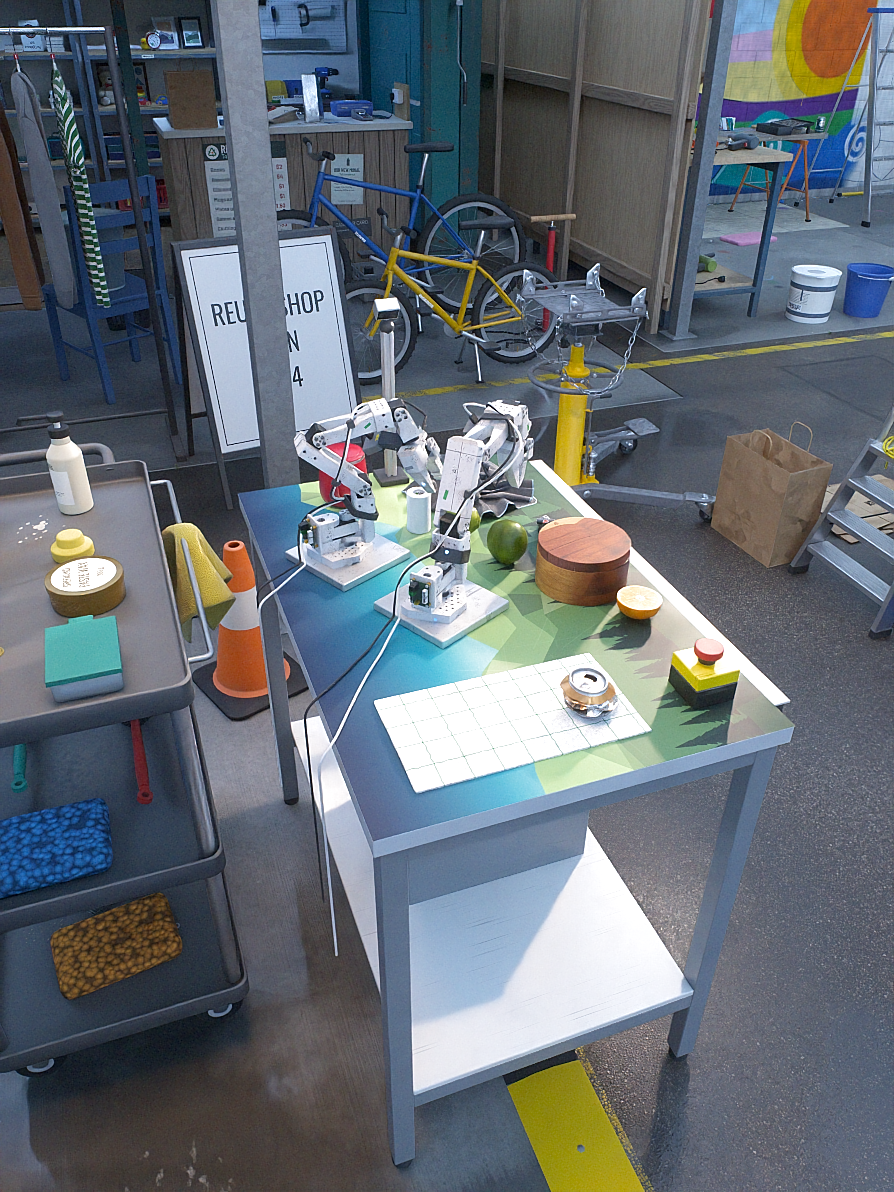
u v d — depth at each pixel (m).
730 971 1.885
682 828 2.202
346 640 1.420
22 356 4.874
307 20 7.196
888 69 8.315
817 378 4.718
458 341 5.140
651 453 3.947
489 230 7.140
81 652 1.321
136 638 1.423
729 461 3.248
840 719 2.534
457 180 6.005
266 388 2.451
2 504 1.778
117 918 1.762
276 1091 1.671
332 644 1.411
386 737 1.239
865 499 3.564
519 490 1.810
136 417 4.214
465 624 1.432
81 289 4.068
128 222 4.052
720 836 1.417
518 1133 1.615
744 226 7.639
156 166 7.450
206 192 5.684
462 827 1.133
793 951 1.925
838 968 1.892
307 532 1.536
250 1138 1.602
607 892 1.764
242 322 3.343
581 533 1.537
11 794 1.625
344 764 1.196
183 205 5.679
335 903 2.014
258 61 2.050
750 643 2.821
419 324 5.237
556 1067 1.705
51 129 7.072
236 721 2.503
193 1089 1.672
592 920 1.711
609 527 1.555
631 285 5.534
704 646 1.283
